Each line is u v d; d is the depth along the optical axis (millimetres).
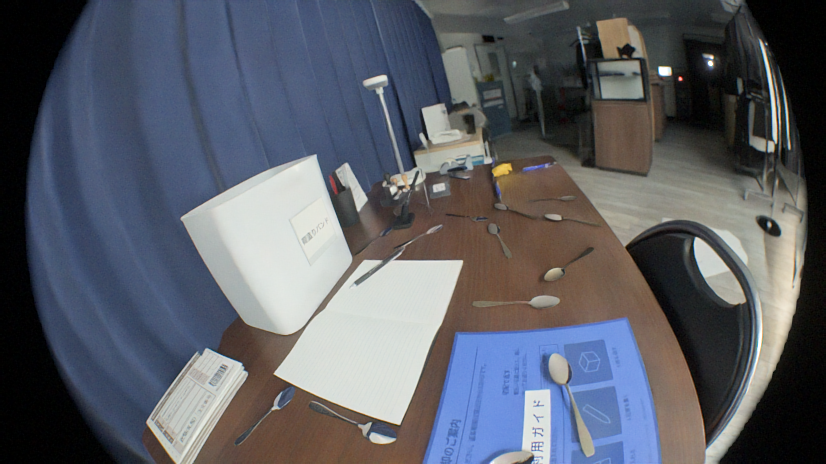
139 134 298
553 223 510
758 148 779
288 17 651
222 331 418
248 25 523
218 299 461
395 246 599
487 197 720
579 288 331
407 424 223
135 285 276
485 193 750
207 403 230
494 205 645
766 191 856
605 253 375
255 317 394
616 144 2116
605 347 230
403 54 1793
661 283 276
